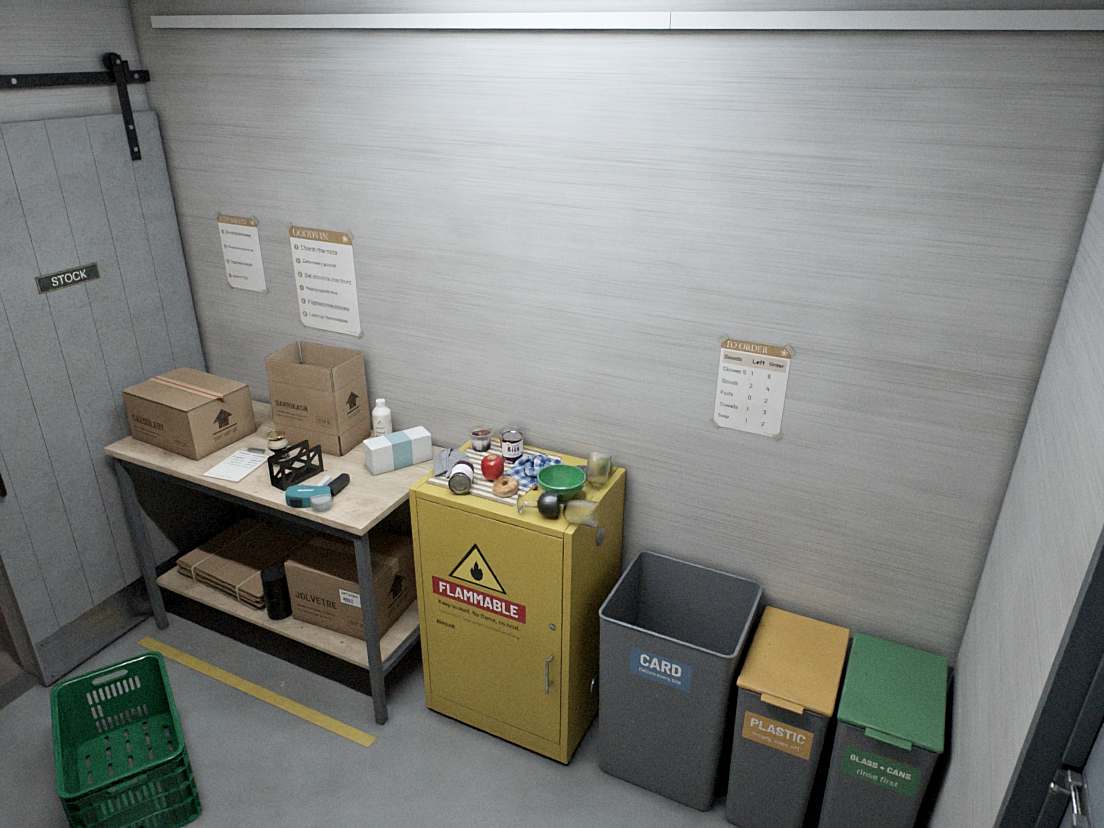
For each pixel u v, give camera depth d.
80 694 2.808
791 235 2.212
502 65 2.395
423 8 2.437
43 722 2.984
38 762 2.820
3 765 2.807
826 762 2.846
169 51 2.950
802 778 2.398
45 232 2.780
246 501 2.829
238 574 3.287
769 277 2.284
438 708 3.011
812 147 2.101
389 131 2.661
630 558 2.904
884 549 2.449
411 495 2.629
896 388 2.245
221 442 3.062
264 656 3.312
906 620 2.508
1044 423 1.866
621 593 2.688
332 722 2.993
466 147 2.556
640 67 2.218
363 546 2.639
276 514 2.781
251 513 3.829
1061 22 1.757
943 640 2.478
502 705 2.837
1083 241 1.870
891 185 2.052
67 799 2.362
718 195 2.259
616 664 2.555
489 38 2.381
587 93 2.313
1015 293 2.021
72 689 2.785
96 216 2.937
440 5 2.409
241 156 2.991
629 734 2.661
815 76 2.034
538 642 2.630
